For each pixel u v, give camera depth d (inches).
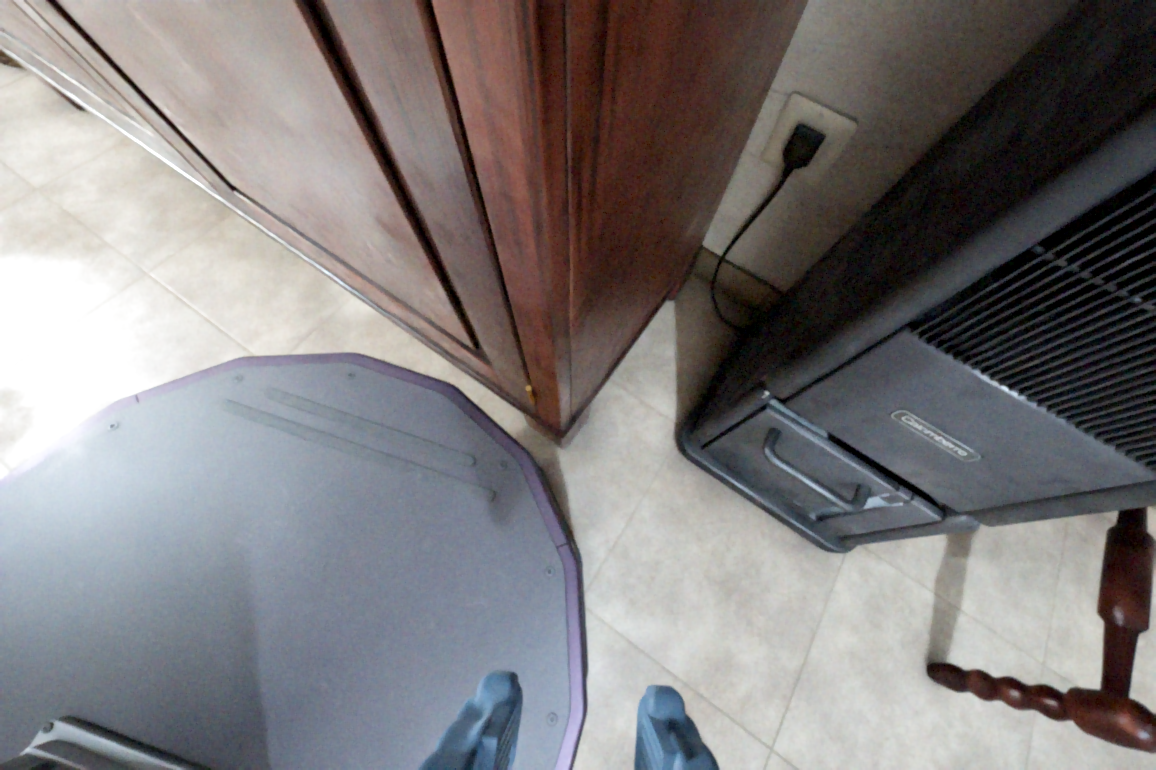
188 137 17.66
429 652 11.71
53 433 22.47
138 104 17.90
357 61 6.47
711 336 28.30
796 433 16.70
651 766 5.77
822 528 22.01
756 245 25.24
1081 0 10.43
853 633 22.05
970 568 23.85
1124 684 15.73
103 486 12.61
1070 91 8.01
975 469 12.68
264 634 11.55
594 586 21.86
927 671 21.59
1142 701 21.98
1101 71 7.49
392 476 13.42
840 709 20.69
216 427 13.54
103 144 30.15
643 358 27.23
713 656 21.10
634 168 9.28
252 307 26.26
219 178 20.47
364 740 10.86
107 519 12.29
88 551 11.94
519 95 5.16
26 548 11.84
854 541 20.98
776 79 17.78
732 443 20.52
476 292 11.70
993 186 8.55
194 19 8.73
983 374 10.22
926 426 12.44
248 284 26.85
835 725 20.42
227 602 11.76
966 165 10.61
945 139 13.72
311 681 11.24
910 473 14.56
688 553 22.88
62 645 11.08
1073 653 22.59
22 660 10.90
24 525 12.05
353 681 11.32
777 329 19.49
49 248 26.63
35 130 30.11
